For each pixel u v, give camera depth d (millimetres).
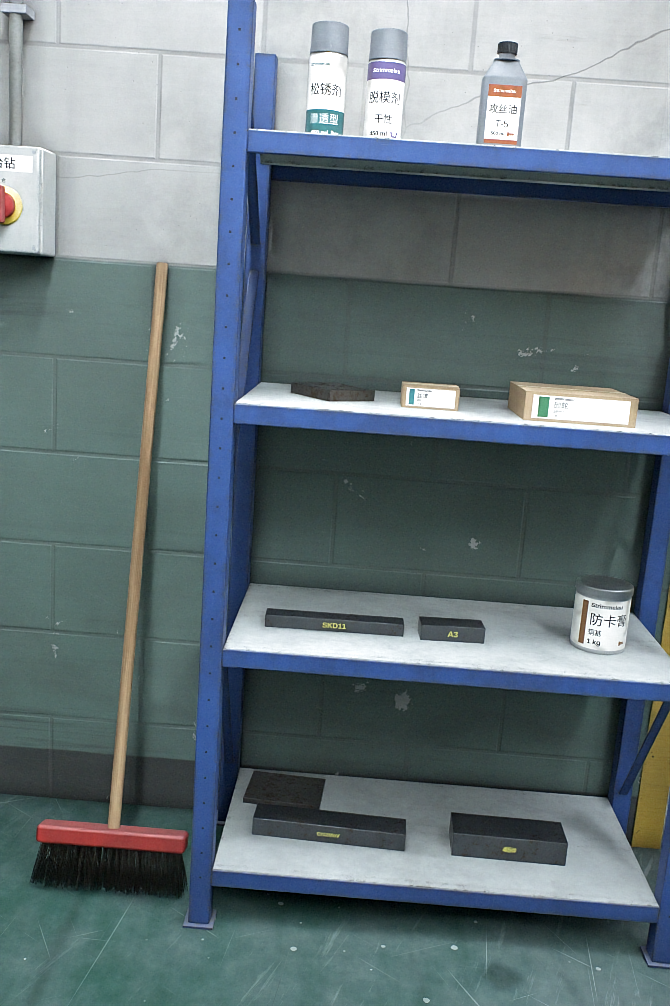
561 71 1869
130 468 2060
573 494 2037
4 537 2101
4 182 1854
